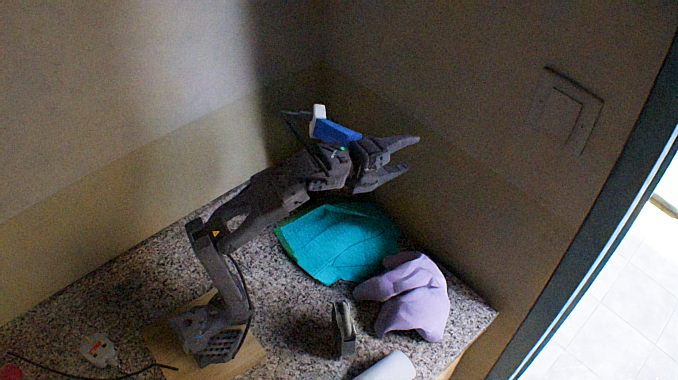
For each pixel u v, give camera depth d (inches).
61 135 24.79
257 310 32.87
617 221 23.31
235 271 34.97
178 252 35.91
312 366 30.23
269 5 29.77
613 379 64.36
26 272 27.71
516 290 31.75
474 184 30.24
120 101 26.36
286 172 23.78
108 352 28.94
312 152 24.61
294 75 34.97
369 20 30.21
